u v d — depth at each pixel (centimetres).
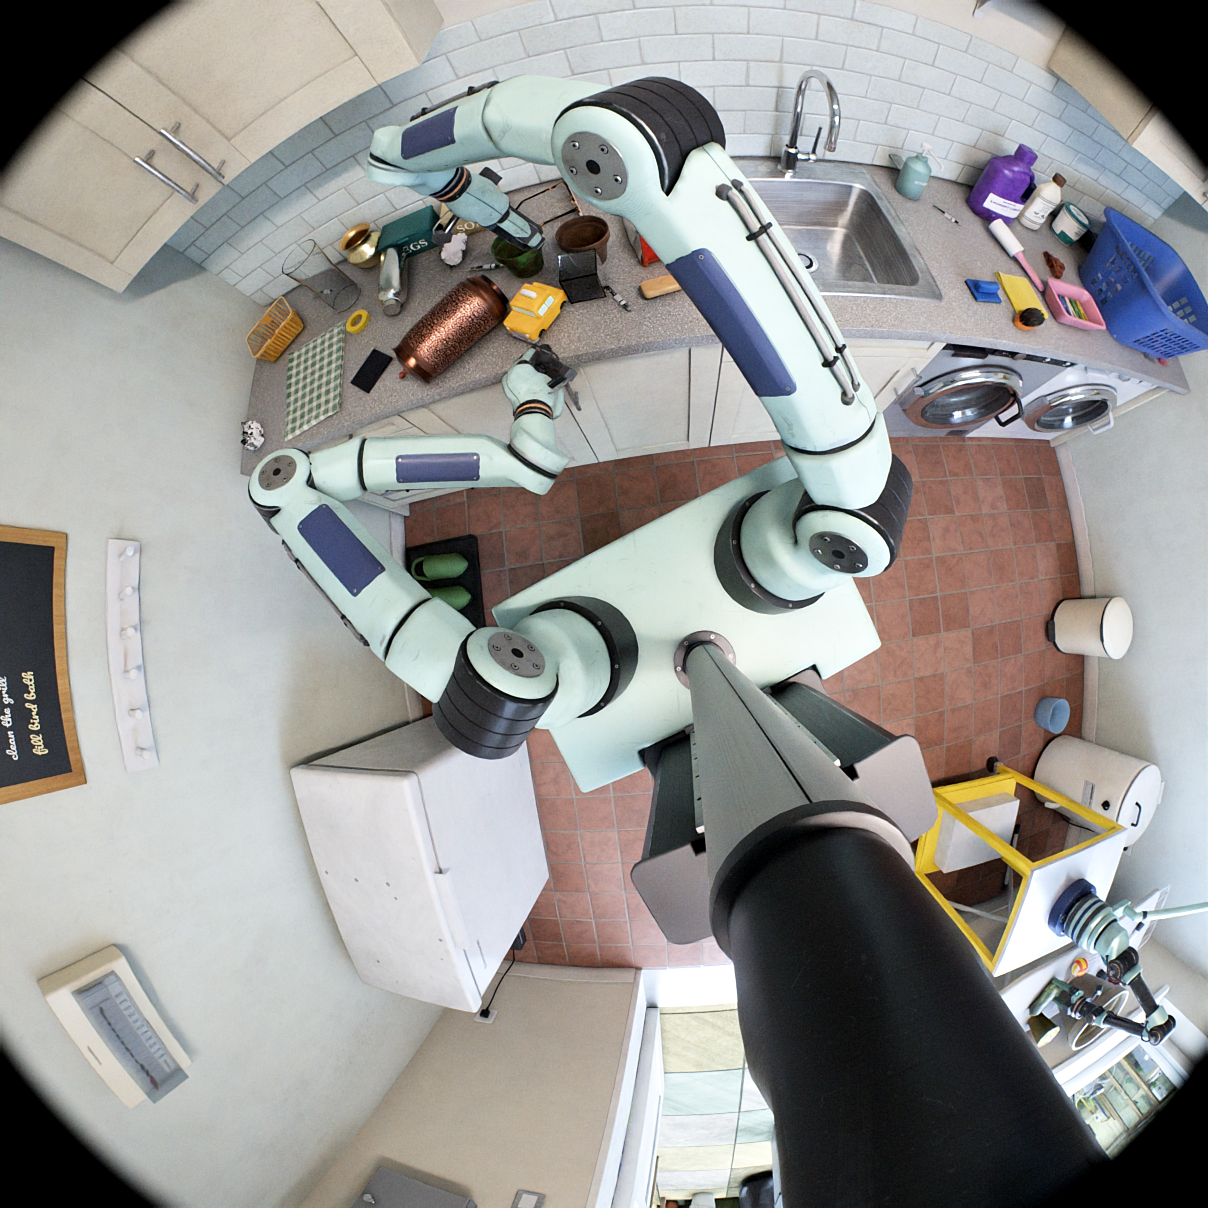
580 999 149.0
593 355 80.5
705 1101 158.4
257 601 103.7
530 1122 81.4
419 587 49.5
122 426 56.7
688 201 20.9
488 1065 108.4
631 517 169.2
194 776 73.3
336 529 47.0
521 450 57.8
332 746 126.6
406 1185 43.4
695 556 63.8
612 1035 125.5
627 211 23.2
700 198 20.6
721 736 17.8
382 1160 53.9
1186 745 63.0
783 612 59.9
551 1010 142.3
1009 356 77.5
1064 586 135.3
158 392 65.6
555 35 36.8
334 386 88.9
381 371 86.3
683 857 31.7
